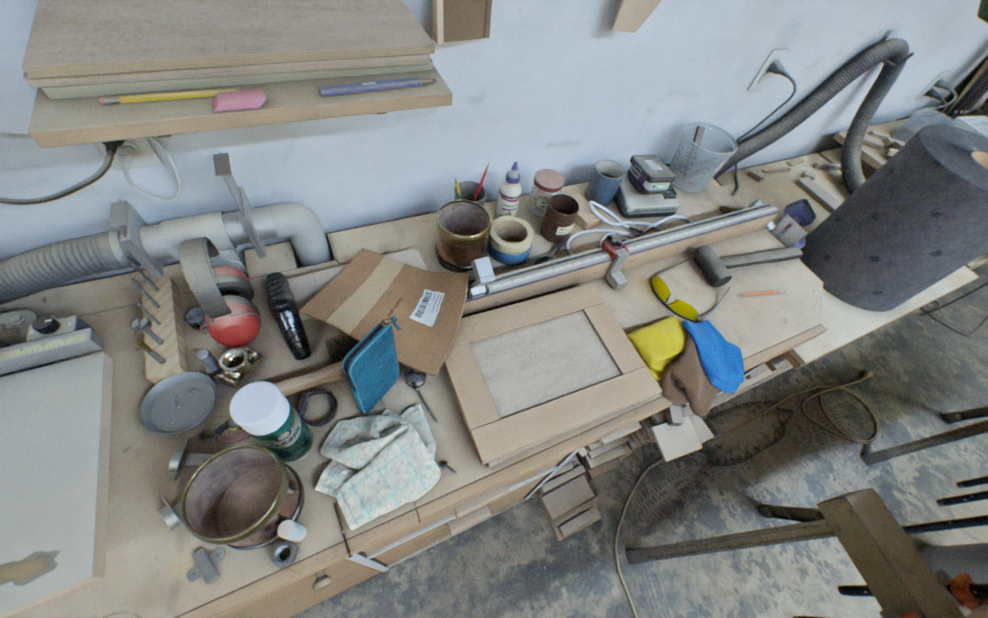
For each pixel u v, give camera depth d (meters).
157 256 0.731
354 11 0.594
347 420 0.699
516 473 0.699
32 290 0.694
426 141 0.907
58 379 0.610
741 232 1.138
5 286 0.673
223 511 0.593
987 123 1.620
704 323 0.935
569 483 1.364
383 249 0.941
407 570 1.327
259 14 0.548
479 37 0.729
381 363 0.652
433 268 0.930
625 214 1.113
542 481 1.168
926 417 1.967
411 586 1.305
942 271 1.034
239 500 0.603
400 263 0.871
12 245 0.721
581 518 1.345
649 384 0.793
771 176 1.527
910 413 1.967
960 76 1.769
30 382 0.602
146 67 0.458
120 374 0.700
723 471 1.669
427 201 1.048
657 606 1.368
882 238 1.048
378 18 0.592
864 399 1.976
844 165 1.526
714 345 0.887
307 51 0.513
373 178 0.925
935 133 1.003
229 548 0.584
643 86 1.048
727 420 1.805
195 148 0.721
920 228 0.981
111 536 0.573
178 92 0.489
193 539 0.584
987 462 1.871
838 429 1.852
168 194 0.764
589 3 0.815
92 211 0.732
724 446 1.729
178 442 0.652
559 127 1.038
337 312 0.746
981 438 1.943
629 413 0.793
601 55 0.922
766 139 1.400
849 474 1.740
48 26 0.463
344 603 1.257
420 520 0.651
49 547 0.499
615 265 0.936
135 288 0.796
